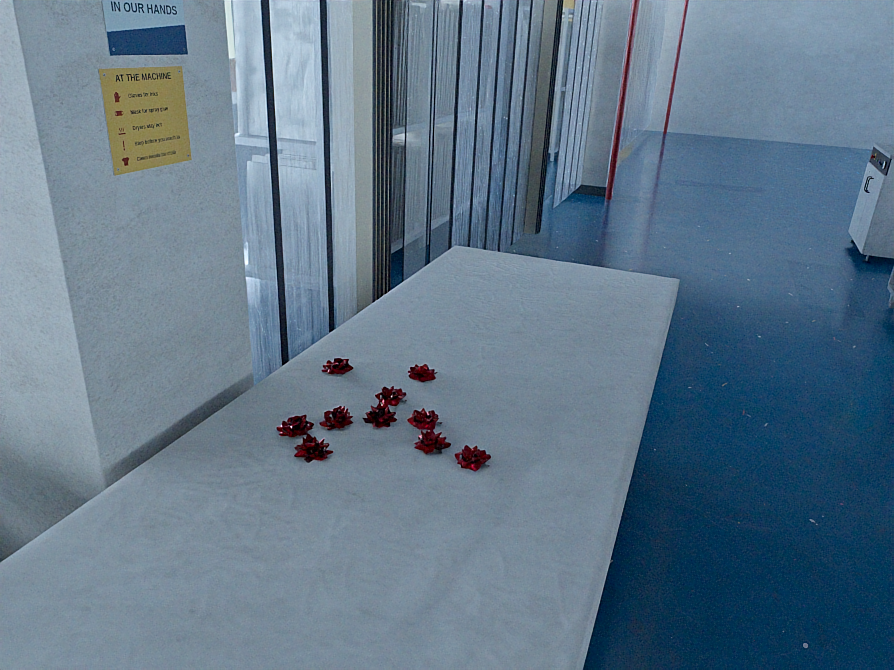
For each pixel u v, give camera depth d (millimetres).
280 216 2671
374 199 3176
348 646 1206
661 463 3213
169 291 1757
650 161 11395
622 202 8395
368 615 1272
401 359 2269
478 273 3121
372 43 2913
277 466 1688
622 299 2889
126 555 1387
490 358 2304
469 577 1373
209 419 1874
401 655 1194
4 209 1454
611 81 8152
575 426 1924
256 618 1254
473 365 2250
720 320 4922
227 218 1917
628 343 2470
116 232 1563
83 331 1528
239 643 1201
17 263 1500
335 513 1535
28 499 1819
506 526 1521
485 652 1207
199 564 1371
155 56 1574
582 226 7232
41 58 1317
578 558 1435
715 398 3829
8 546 1943
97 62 1434
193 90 1705
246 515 1514
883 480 3163
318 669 1159
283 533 1466
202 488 1596
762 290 5571
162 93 1610
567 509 1582
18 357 1617
